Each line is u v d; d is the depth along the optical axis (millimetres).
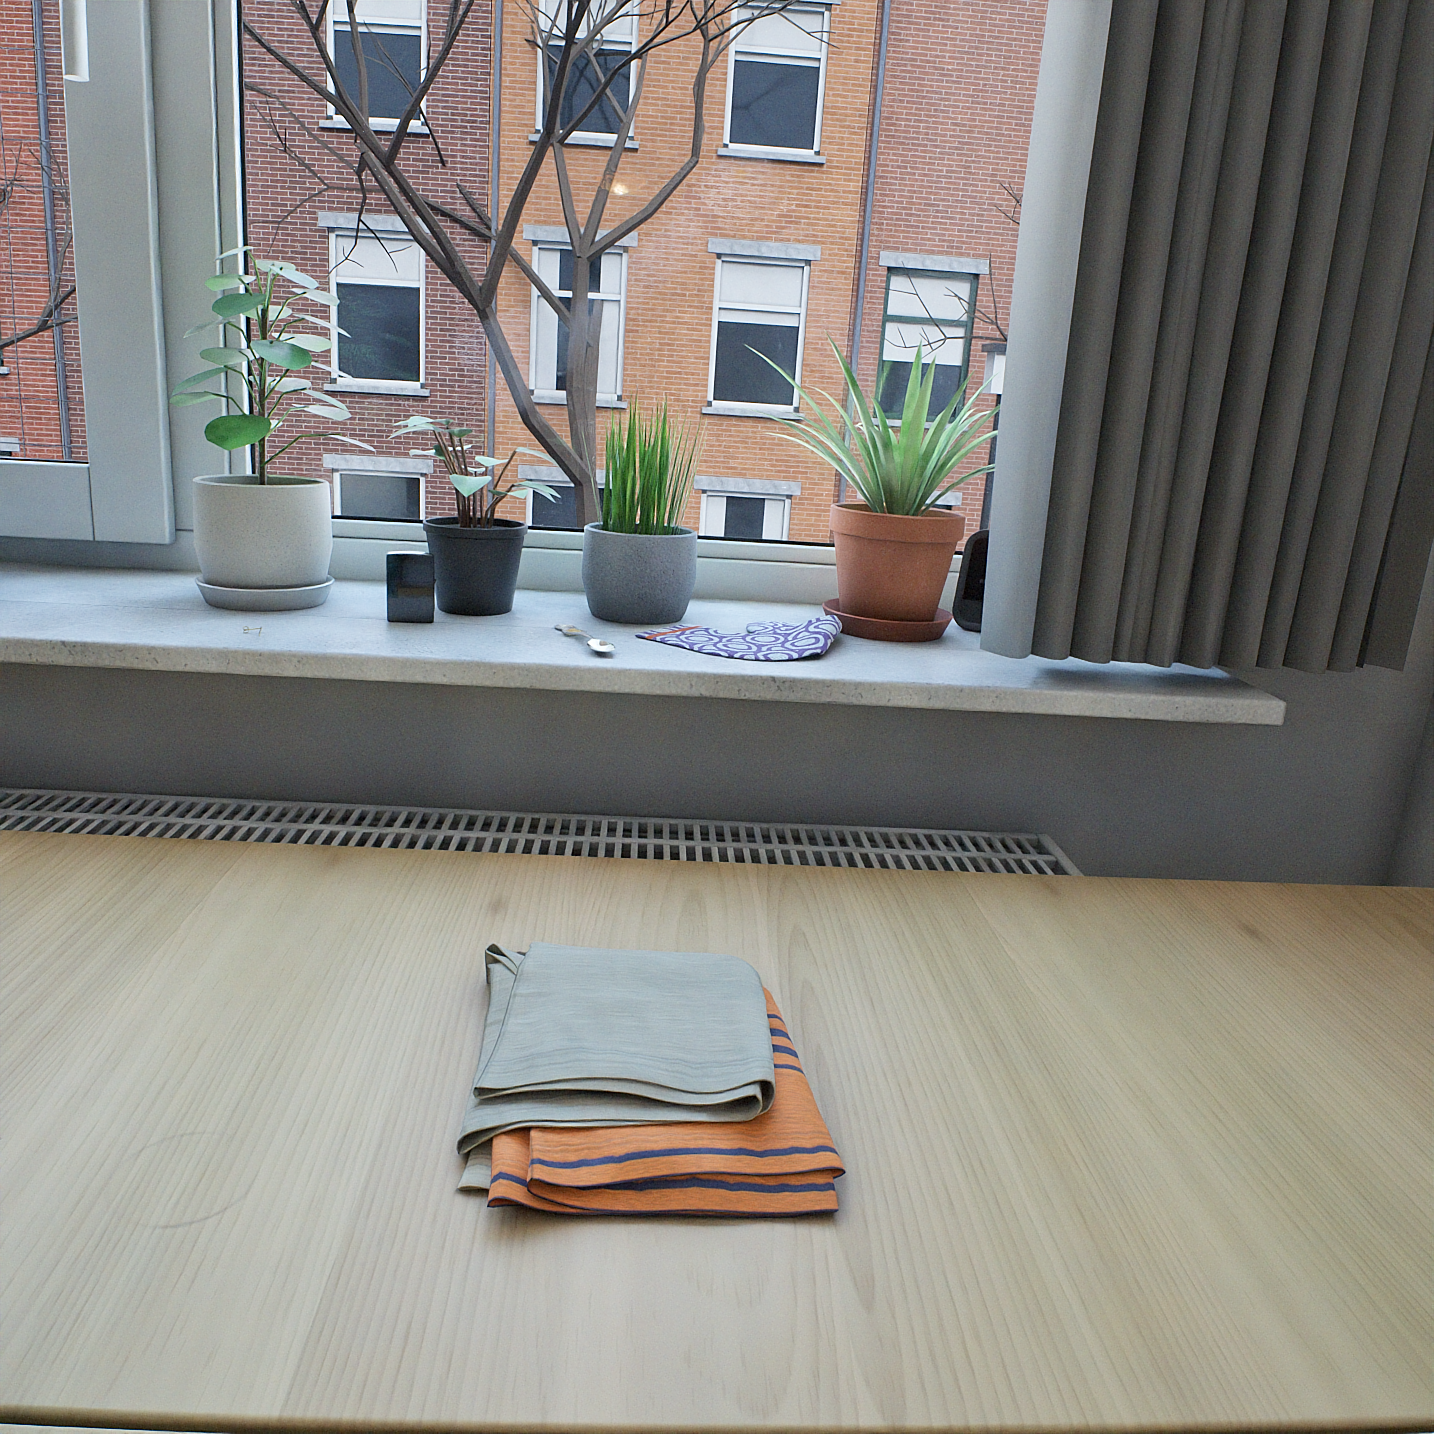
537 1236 428
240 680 902
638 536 906
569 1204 438
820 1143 473
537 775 937
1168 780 965
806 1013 601
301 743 920
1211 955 696
